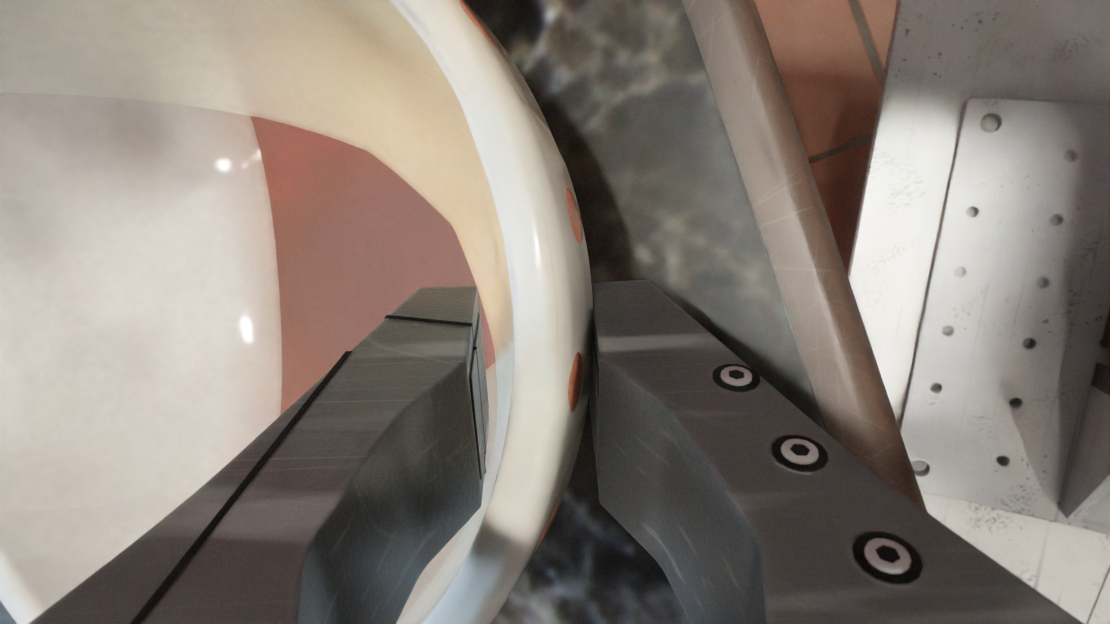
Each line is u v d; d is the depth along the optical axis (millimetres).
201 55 148
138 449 163
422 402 86
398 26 125
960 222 360
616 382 89
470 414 95
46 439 153
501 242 148
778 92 142
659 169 146
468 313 101
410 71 139
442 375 89
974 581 60
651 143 147
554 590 164
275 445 78
